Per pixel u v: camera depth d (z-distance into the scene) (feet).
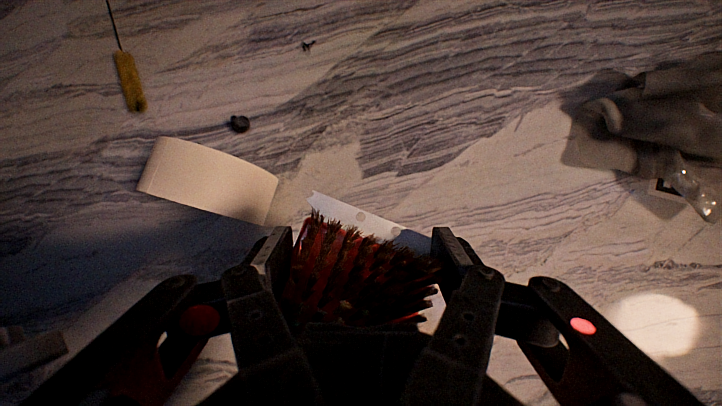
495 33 1.102
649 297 0.858
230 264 1.070
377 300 0.456
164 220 1.147
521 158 0.994
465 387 0.177
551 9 1.088
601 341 0.241
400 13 1.181
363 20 1.201
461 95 1.072
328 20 1.226
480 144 1.024
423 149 1.051
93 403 0.193
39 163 1.299
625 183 0.930
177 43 1.323
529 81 1.044
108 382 0.214
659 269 0.868
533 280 0.321
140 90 1.235
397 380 0.212
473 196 0.991
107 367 0.219
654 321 0.844
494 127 1.029
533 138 1.001
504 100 1.044
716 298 0.833
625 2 1.052
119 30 1.392
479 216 0.975
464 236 0.969
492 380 0.215
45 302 1.151
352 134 1.104
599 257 0.898
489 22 1.115
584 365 0.242
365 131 1.099
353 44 1.184
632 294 0.866
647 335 0.840
